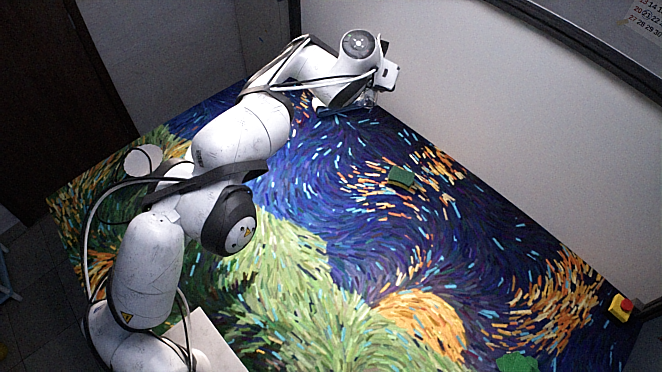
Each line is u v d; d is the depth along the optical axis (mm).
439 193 1262
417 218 1202
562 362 914
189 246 1129
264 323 994
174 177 565
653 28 1000
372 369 924
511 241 1151
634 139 772
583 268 1088
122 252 521
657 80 645
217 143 549
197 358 861
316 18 1489
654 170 764
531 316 1001
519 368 901
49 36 1482
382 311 1020
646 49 1058
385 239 1156
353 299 1040
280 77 726
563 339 954
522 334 970
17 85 1497
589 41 709
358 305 1030
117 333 580
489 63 1004
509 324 989
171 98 2281
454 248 1138
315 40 763
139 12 1759
